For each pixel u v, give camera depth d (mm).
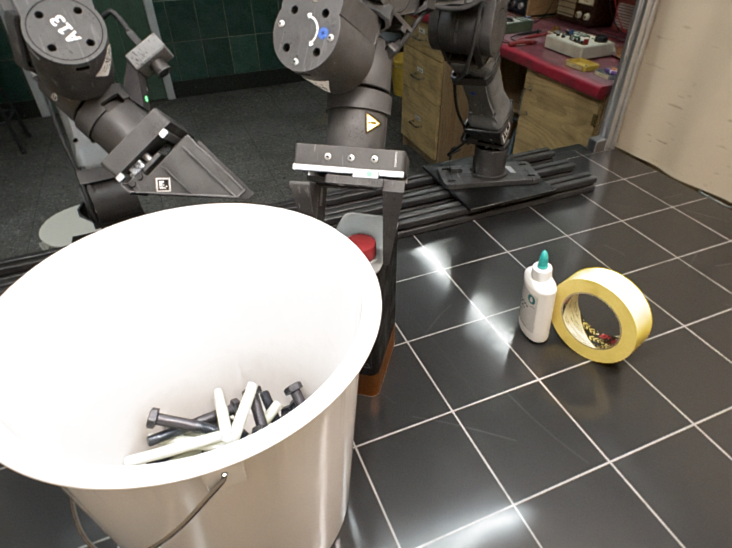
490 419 593
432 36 667
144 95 498
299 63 389
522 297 680
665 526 494
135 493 285
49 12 402
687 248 858
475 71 706
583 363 659
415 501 516
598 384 632
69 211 1923
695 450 558
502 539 486
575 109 1735
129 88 487
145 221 452
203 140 3250
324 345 505
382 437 575
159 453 493
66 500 521
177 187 476
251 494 318
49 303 401
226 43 3796
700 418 591
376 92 449
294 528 384
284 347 547
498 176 958
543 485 528
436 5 493
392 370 653
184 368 542
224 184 481
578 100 1713
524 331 694
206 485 268
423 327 715
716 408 602
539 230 906
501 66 2609
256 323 536
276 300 513
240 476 274
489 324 718
